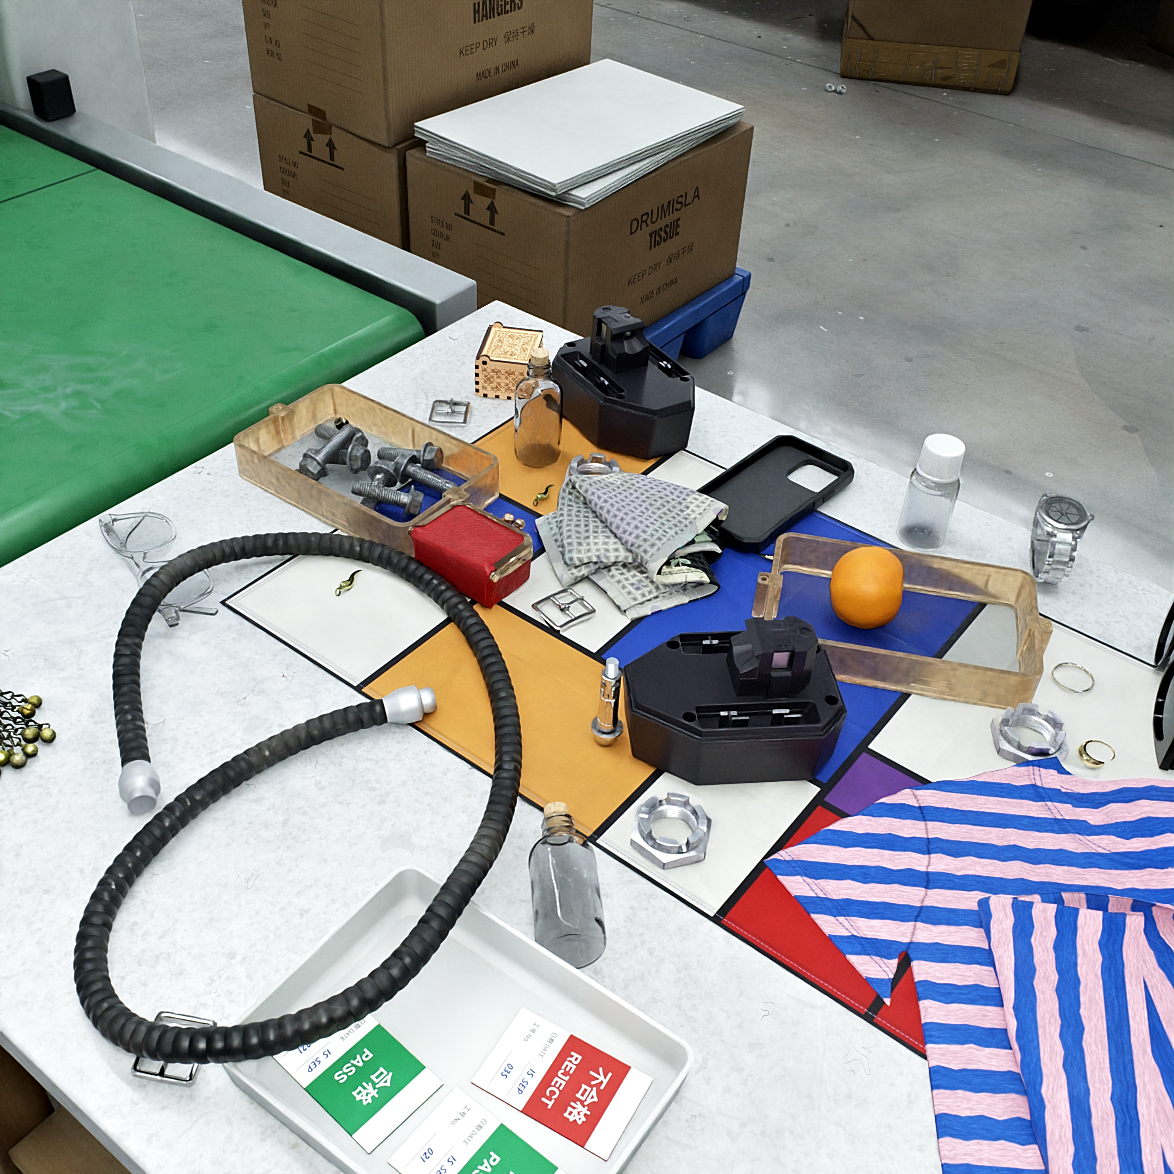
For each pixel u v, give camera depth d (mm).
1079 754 861
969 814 819
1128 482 2345
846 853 791
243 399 1144
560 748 848
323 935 733
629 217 2183
